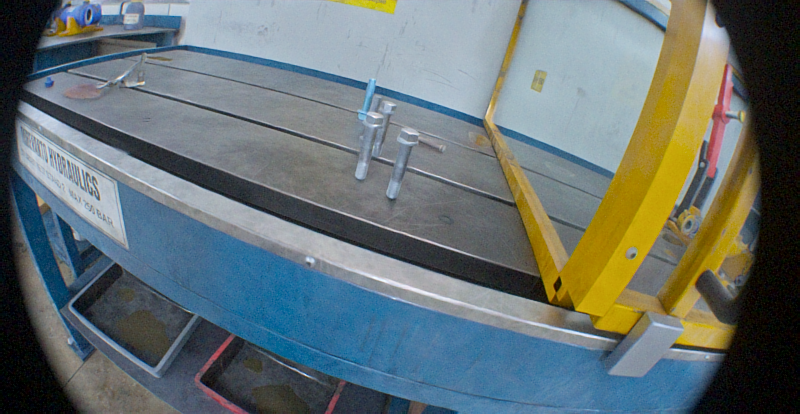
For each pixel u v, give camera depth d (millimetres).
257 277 215
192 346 682
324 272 197
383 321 208
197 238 214
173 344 611
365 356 227
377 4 795
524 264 285
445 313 196
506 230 337
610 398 209
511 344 197
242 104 488
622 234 151
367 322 211
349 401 693
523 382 212
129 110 361
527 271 276
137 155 313
